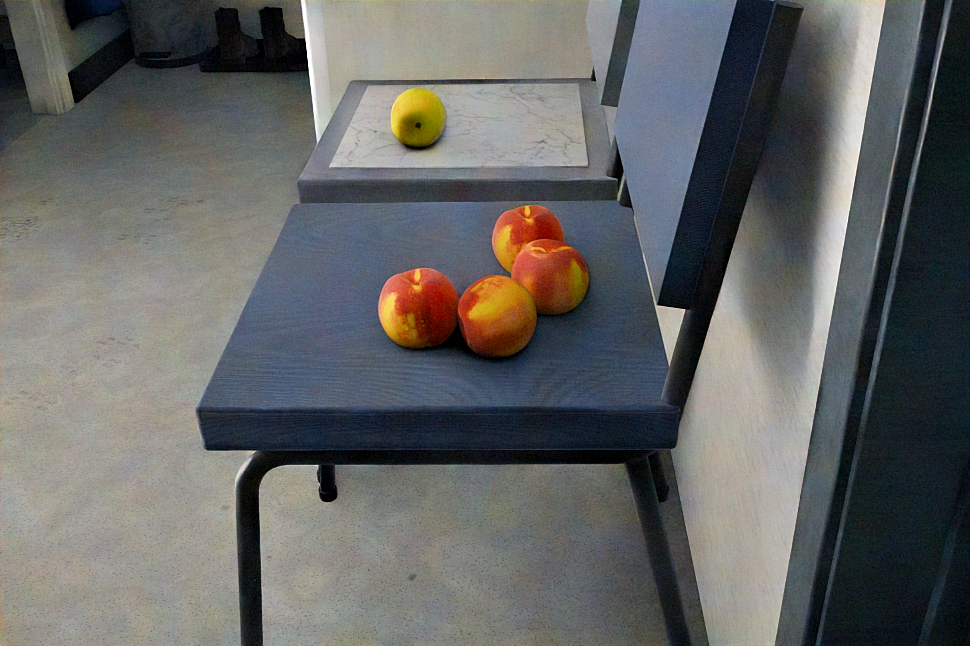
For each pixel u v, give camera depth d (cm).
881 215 58.3
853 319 63.4
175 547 139.3
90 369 179.5
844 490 68.1
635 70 104.2
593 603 128.5
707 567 123.4
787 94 84.9
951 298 59.6
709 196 75.0
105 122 296.9
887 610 72.4
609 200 128.6
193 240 225.1
